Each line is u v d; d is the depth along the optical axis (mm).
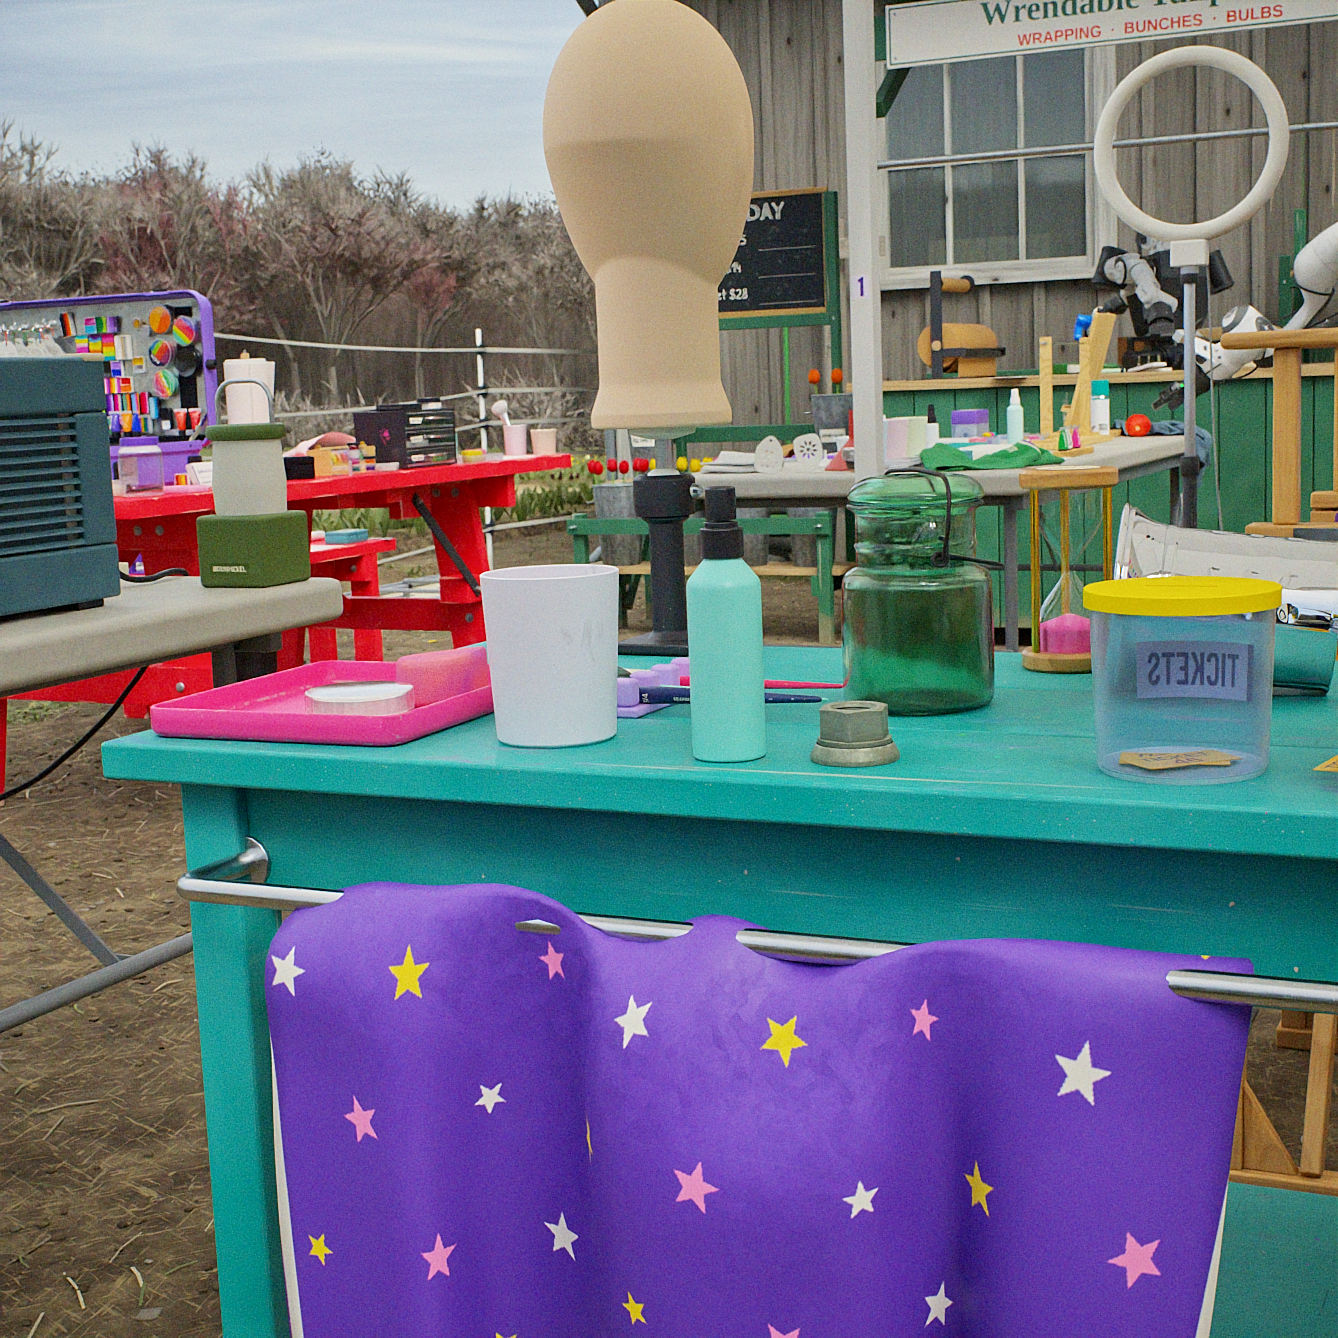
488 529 9726
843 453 3847
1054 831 888
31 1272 2129
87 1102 2640
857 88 3318
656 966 940
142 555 4294
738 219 1354
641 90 1280
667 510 1382
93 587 1850
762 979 926
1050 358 4528
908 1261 918
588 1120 970
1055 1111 860
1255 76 2811
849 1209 895
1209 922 904
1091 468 1229
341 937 1014
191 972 3219
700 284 1351
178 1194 2322
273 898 1051
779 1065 913
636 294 1342
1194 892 905
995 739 1026
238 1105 1159
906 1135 902
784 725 1092
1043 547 6465
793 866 991
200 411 4411
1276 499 2081
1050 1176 863
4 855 1986
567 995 985
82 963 3297
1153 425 5107
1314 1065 2222
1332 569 1088
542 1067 1012
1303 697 1121
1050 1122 862
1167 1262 860
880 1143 894
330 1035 1017
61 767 5085
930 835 957
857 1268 904
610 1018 941
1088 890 926
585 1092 978
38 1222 2249
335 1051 1018
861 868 975
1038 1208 867
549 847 1052
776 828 992
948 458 3816
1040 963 861
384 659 6896
